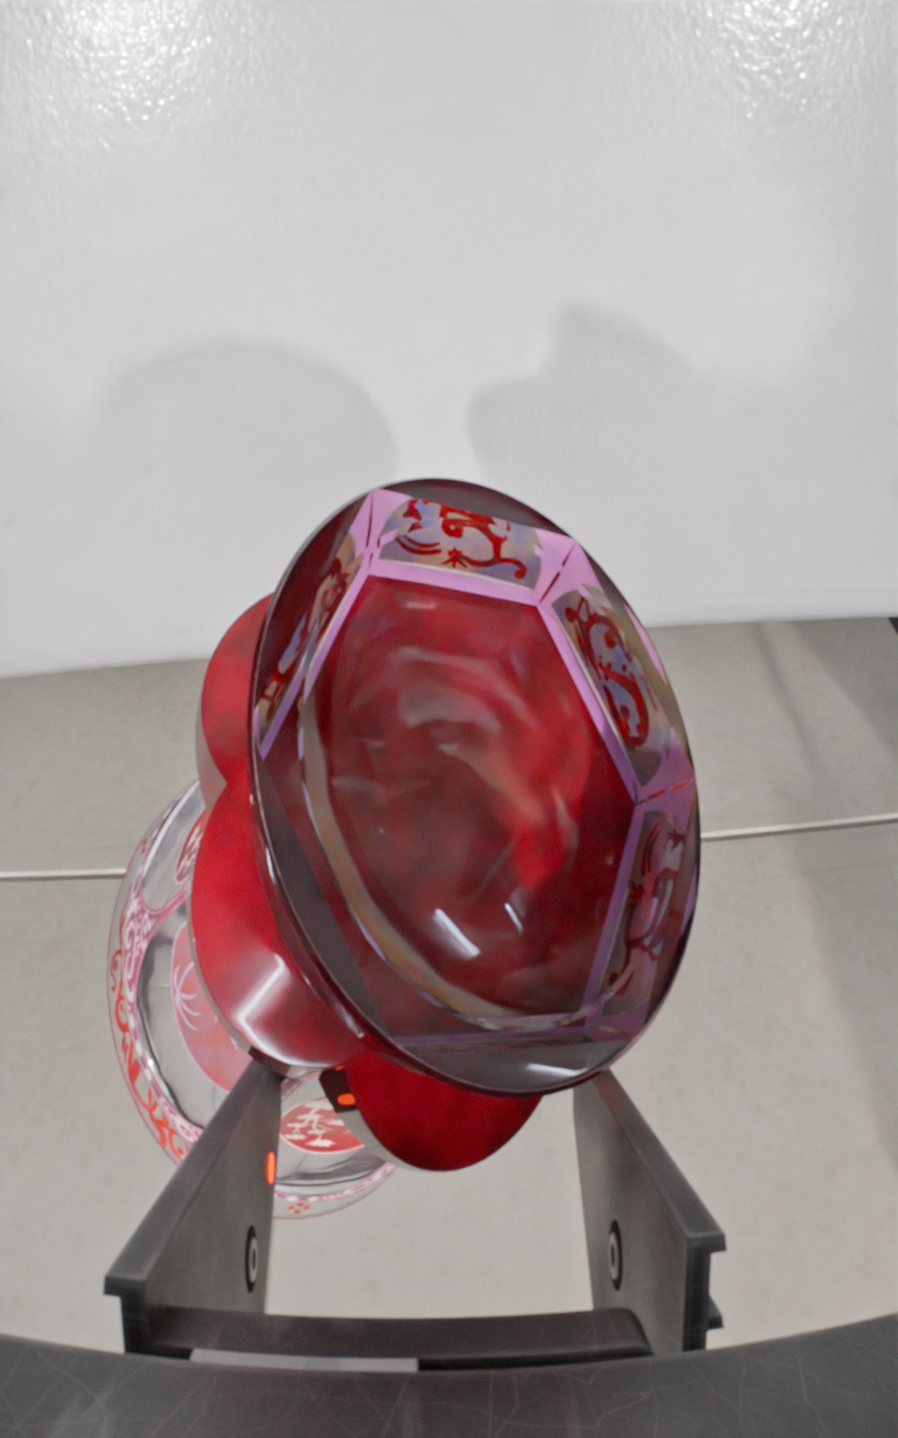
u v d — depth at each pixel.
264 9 0.175
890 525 0.251
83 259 0.203
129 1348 0.072
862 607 0.270
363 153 0.195
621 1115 0.119
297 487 0.241
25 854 0.410
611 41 0.182
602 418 0.233
